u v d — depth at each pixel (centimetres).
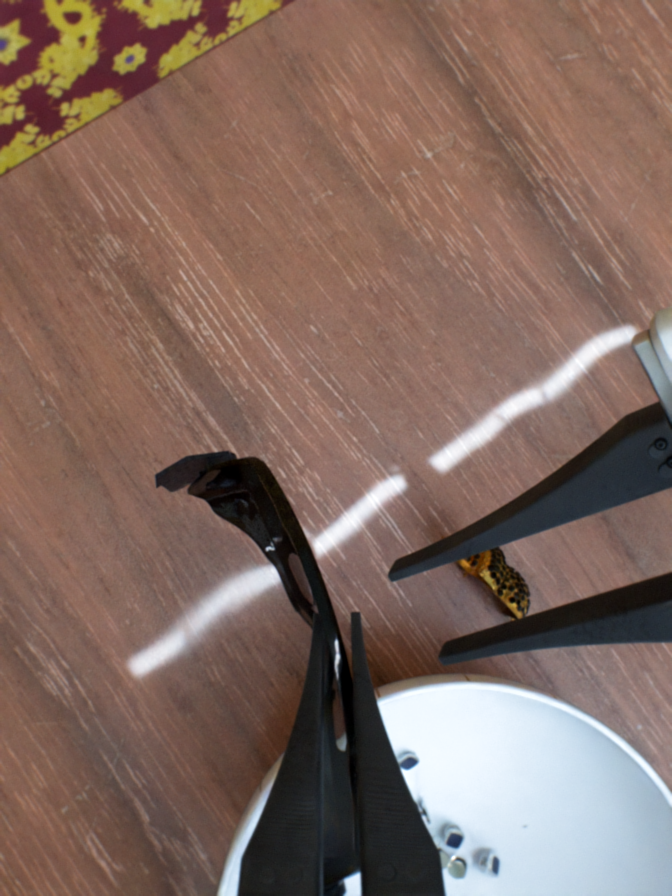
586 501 22.7
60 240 48.5
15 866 44.7
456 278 49.2
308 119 49.9
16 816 45.0
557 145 50.3
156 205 48.9
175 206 49.0
